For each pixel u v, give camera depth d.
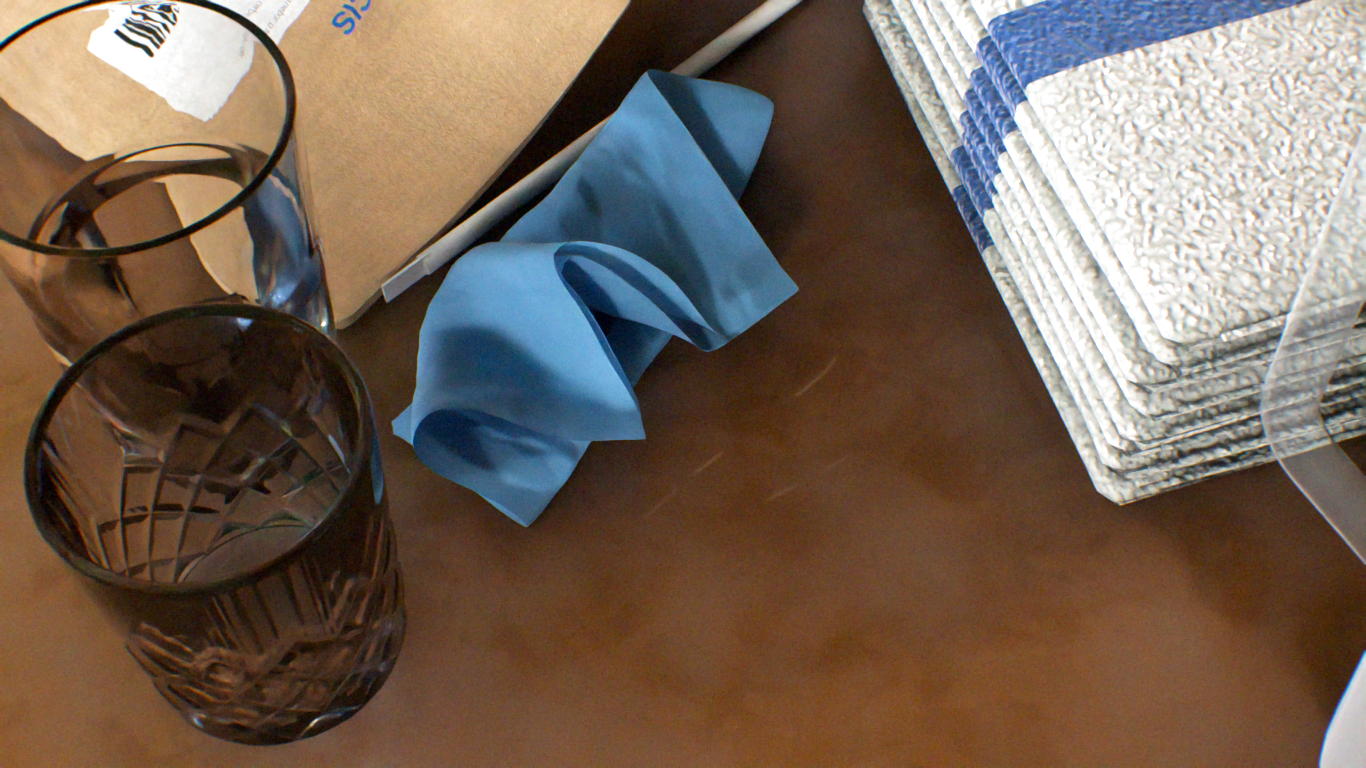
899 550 0.542
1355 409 0.538
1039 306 0.557
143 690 0.524
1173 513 0.546
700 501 0.552
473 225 0.601
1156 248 0.490
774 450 0.561
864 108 0.633
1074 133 0.512
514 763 0.510
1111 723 0.512
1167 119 0.512
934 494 0.552
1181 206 0.496
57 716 0.520
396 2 0.619
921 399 0.570
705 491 0.554
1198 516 0.546
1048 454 0.558
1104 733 0.510
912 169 0.618
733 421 0.567
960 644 0.526
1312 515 0.545
